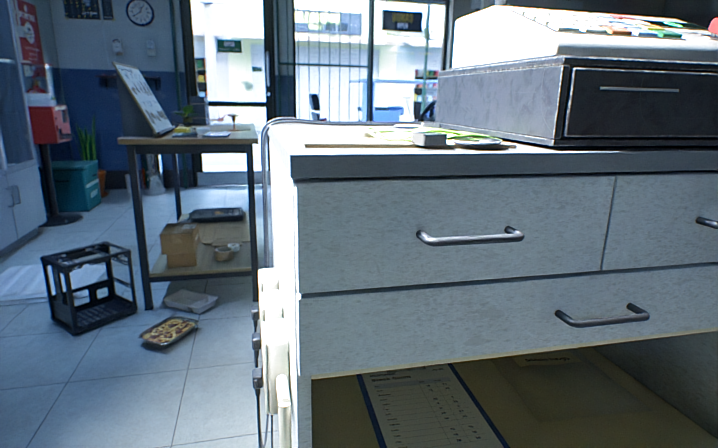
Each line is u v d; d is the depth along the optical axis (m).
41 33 4.110
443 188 0.513
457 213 0.525
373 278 0.522
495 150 0.532
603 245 0.586
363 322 0.533
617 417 0.894
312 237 0.492
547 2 5.352
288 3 4.794
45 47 4.180
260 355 1.816
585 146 0.605
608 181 0.562
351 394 0.945
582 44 0.552
